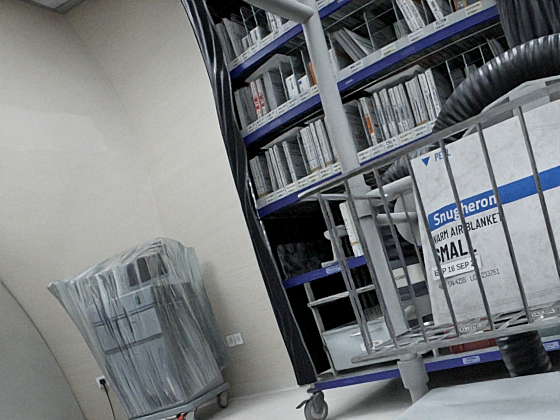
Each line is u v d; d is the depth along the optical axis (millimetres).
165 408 2684
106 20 3063
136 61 3076
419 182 441
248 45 1838
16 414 2728
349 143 491
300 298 2226
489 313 318
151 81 3076
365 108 1710
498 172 395
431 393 509
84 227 3168
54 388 3010
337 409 2268
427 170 437
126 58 3101
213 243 3181
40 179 3099
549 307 363
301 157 1966
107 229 3220
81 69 3180
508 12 1359
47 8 3153
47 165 3110
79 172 3157
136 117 3224
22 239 3073
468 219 402
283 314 2003
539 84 426
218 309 3317
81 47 3188
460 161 419
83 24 3141
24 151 3085
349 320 2516
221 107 1878
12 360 2837
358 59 1668
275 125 1837
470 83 467
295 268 2235
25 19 3131
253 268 3084
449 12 1626
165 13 2871
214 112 2915
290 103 1792
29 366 2911
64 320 3141
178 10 2827
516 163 388
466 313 415
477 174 406
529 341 526
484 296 316
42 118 3114
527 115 390
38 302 3097
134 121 3242
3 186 3057
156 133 3183
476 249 399
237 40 1866
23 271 3075
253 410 2819
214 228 3144
